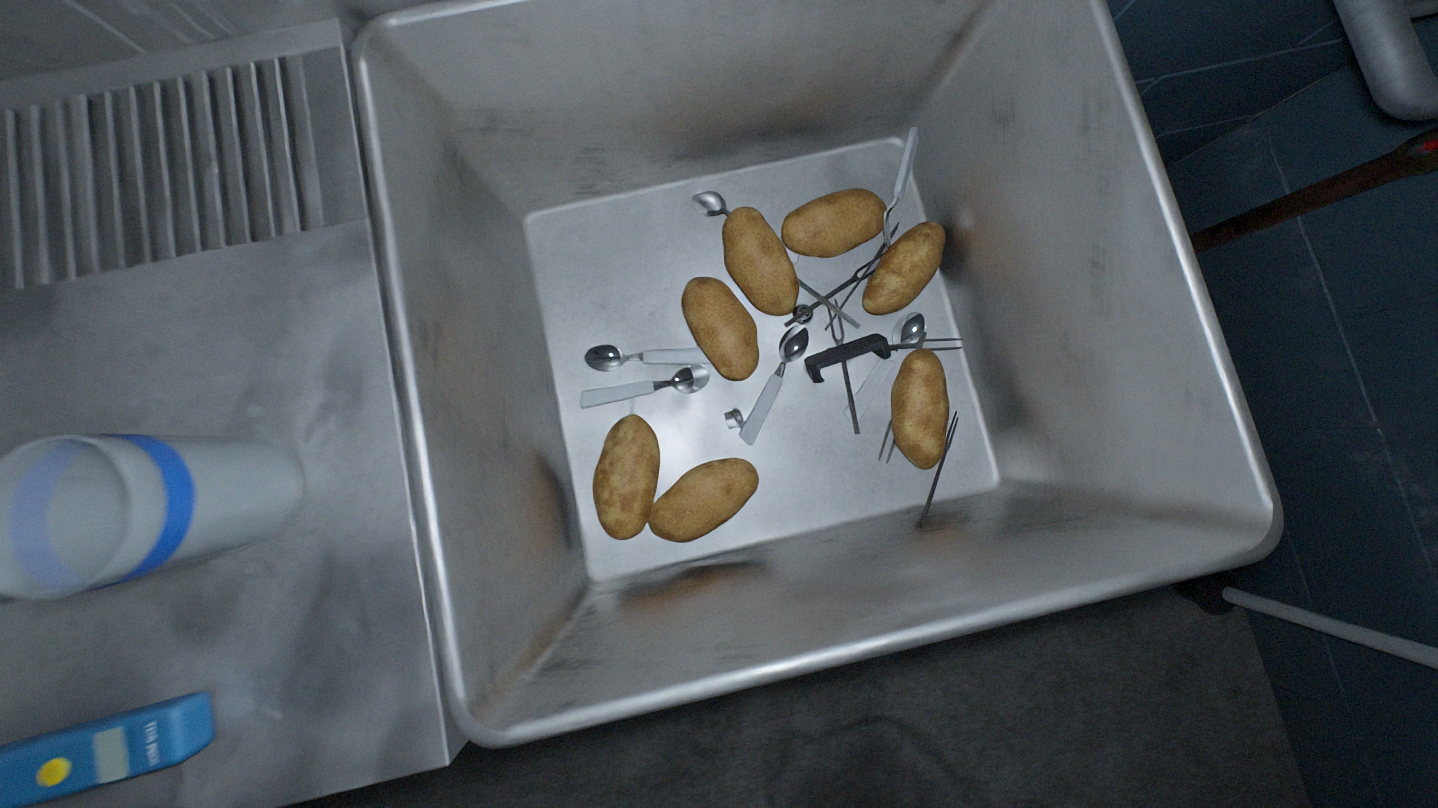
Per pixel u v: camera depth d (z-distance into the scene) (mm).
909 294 515
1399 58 415
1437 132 633
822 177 586
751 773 1090
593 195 571
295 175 304
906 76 484
